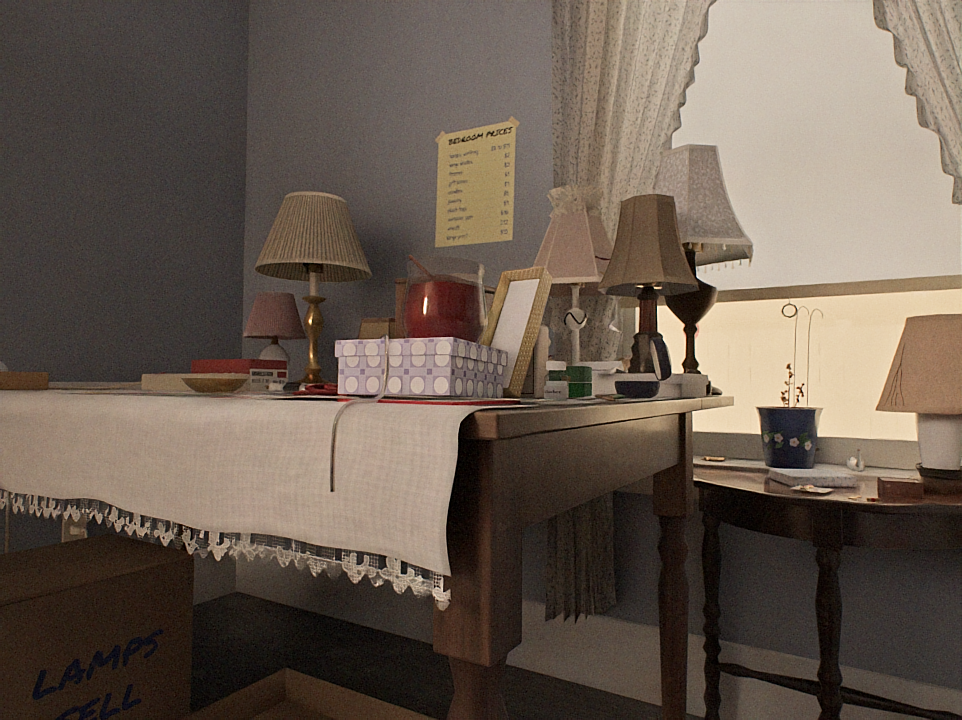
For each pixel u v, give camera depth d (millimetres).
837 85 1486
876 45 1449
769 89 1563
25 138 1837
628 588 1648
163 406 673
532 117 1843
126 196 2088
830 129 1491
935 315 1186
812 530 1135
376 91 2158
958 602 1294
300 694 1560
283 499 568
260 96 2469
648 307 1184
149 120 2159
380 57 2154
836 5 1493
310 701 1541
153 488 670
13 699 1089
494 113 1910
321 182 2280
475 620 495
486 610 490
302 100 2345
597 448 715
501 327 851
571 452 650
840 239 1472
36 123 1862
